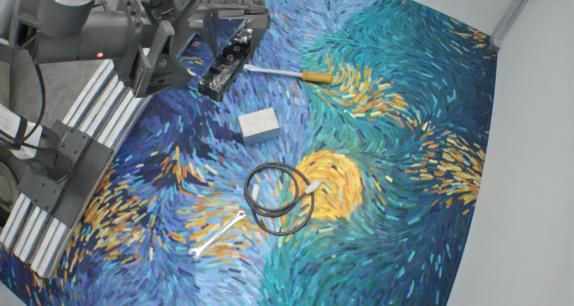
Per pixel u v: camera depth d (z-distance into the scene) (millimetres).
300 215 750
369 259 713
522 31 752
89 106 822
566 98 472
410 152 802
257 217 749
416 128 826
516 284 447
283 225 743
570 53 481
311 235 734
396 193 766
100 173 739
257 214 752
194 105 850
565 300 312
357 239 729
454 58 909
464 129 825
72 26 295
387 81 875
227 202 761
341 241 728
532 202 499
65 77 1794
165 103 854
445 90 868
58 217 697
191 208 756
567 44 497
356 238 730
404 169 787
